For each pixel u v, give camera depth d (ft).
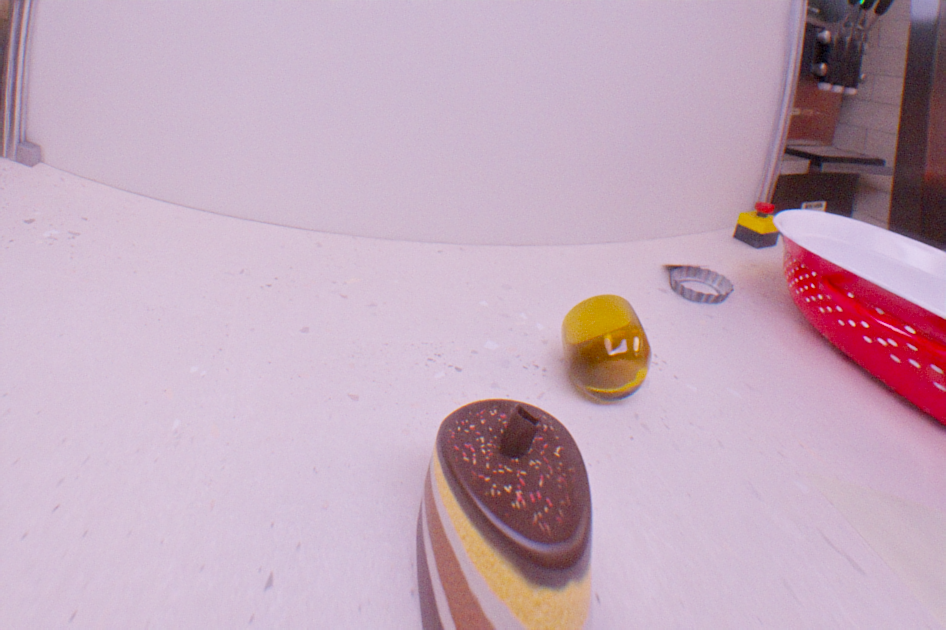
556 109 2.171
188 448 0.659
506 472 0.539
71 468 0.612
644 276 1.802
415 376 1.044
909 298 1.014
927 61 3.444
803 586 0.693
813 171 3.475
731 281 1.680
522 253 2.028
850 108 4.002
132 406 0.709
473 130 2.083
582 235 2.199
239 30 1.885
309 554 0.563
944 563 0.813
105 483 0.600
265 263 1.537
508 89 2.121
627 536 0.661
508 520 0.479
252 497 0.609
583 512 0.504
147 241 1.416
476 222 2.079
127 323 0.938
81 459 0.622
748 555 0.696
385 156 1.999
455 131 2.065
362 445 0.749
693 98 2.361
